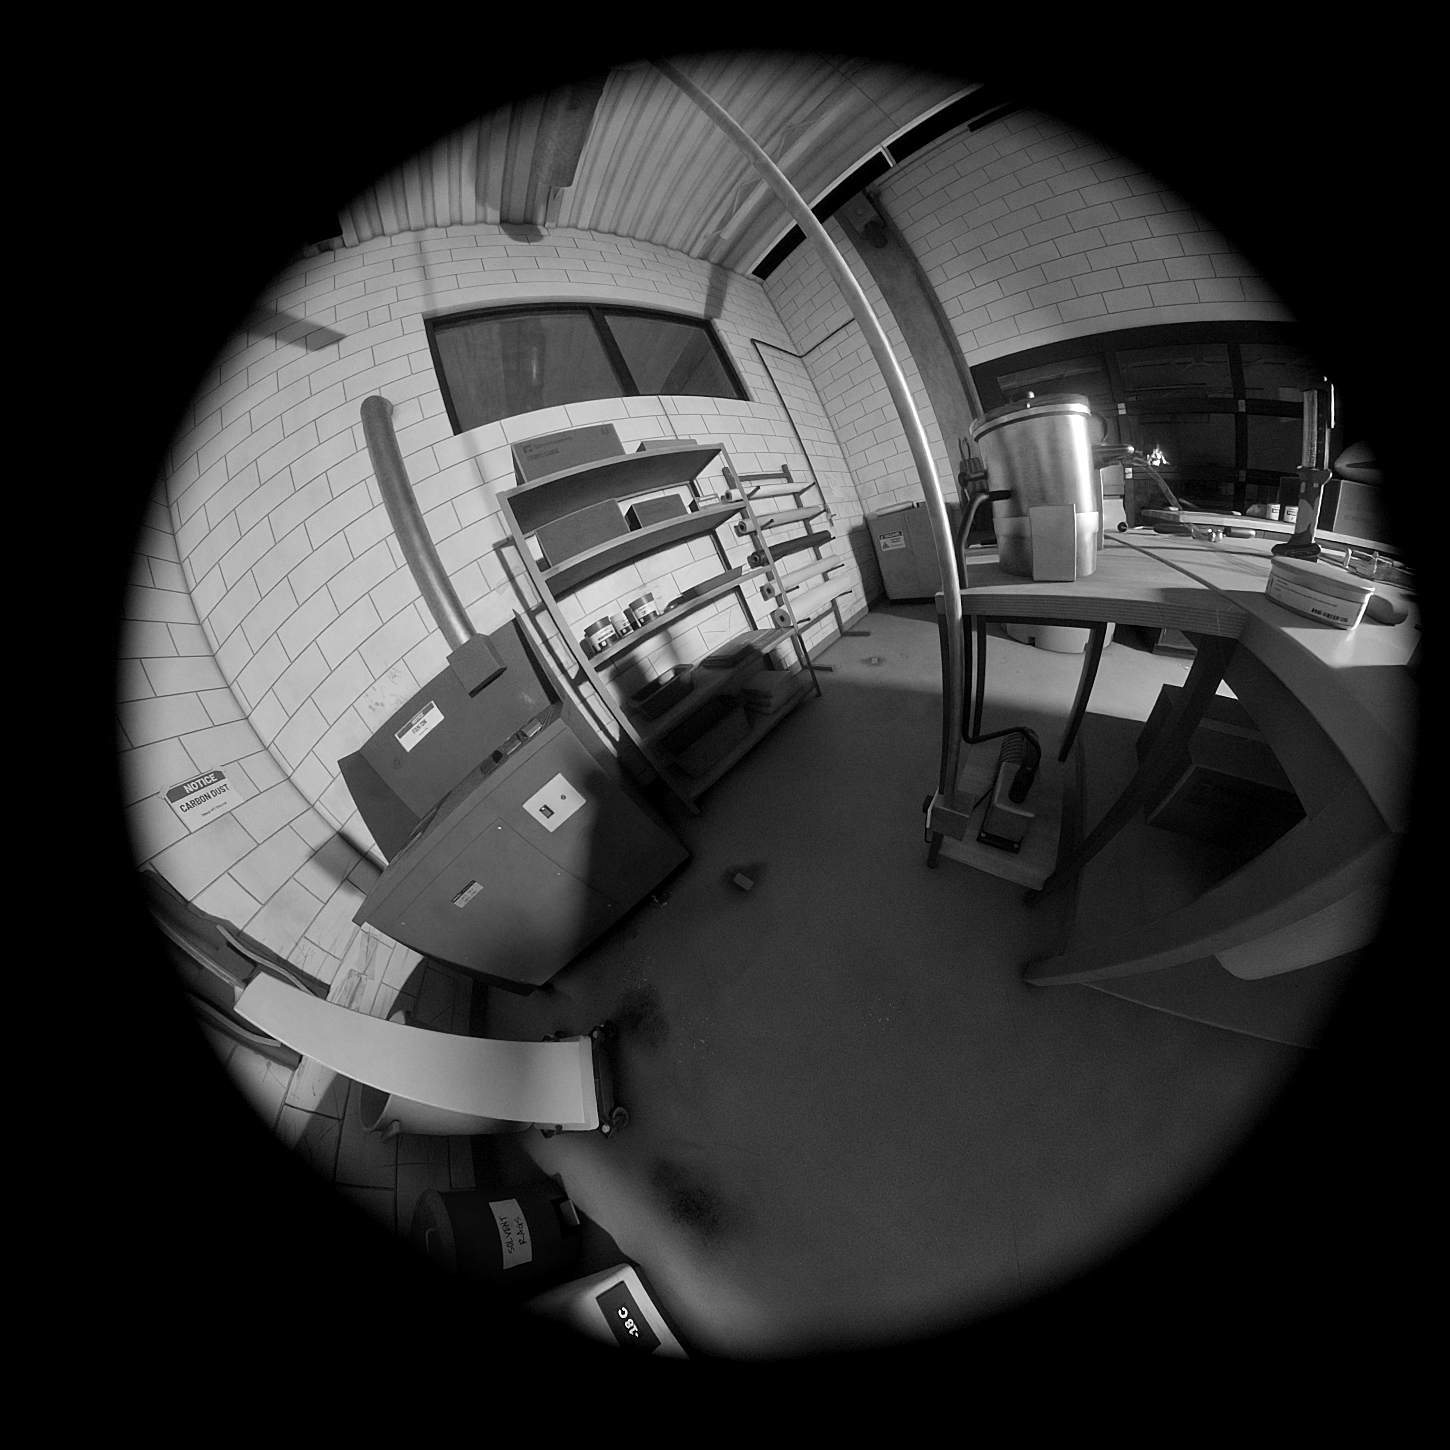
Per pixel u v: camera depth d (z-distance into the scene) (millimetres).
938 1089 194
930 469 193
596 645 1015
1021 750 606
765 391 1573
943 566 255
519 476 618
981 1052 225
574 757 723
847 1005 470
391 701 545
